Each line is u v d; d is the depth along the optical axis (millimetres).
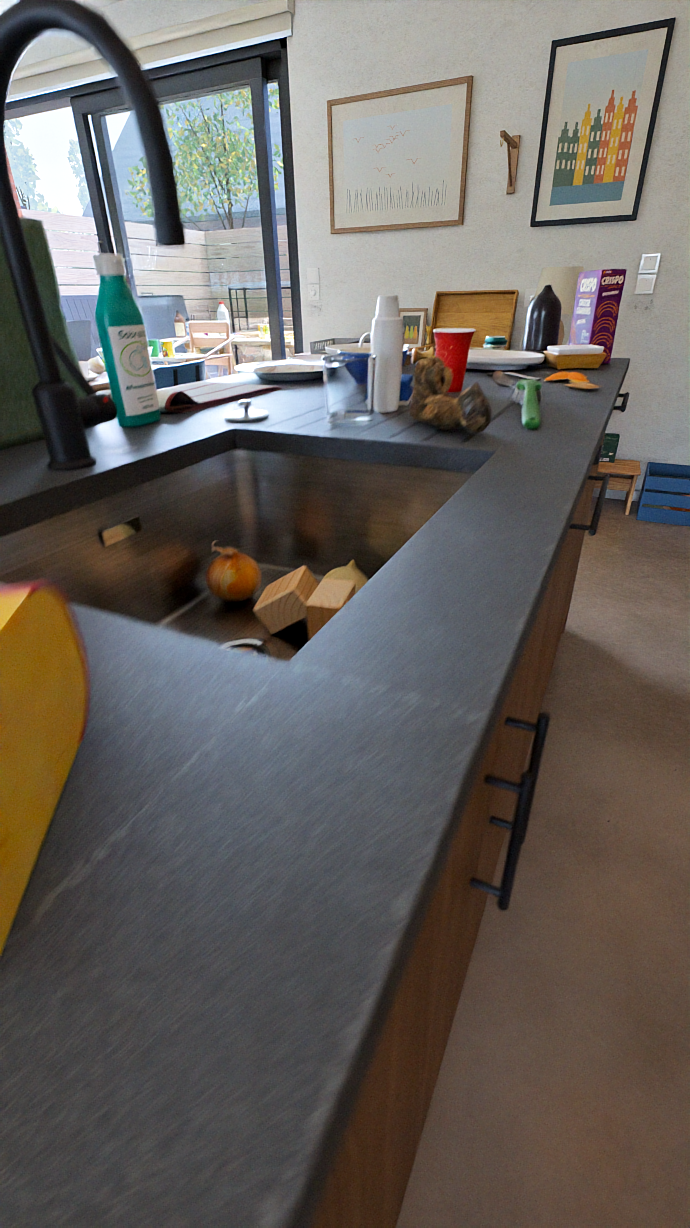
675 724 1576
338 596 676
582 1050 904
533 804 1340
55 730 220
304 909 177
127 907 179
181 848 197
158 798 217
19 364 741
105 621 338
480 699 267
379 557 821
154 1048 145
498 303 3076
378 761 232
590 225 2768
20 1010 153
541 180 2762
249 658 301
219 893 182
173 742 245
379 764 231
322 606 662
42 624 217
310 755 236
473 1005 964
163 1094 136
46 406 608
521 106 2679
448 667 290
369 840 199
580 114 2591
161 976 160
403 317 3276
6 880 173
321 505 828
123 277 779
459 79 2717
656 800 1343
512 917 1099
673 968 1011
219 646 311
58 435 624
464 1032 929
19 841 183
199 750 240
